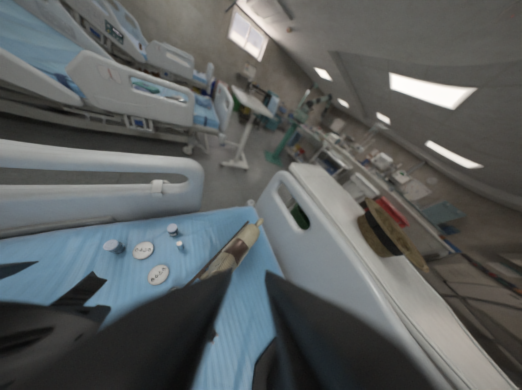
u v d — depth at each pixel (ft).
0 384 0.218
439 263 9.850
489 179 7.315
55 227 0.800
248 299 1.080
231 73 10.669
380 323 0.726
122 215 1.083
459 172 8.804
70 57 2.221
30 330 0.227
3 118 2.384
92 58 1.629
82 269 0.681
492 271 8.638
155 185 1.077
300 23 5.753
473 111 4.396
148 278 0.820
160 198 1.145
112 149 3.164
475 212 9.018
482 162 6.396
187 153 4.622
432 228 7.000
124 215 1.096
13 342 0.220
